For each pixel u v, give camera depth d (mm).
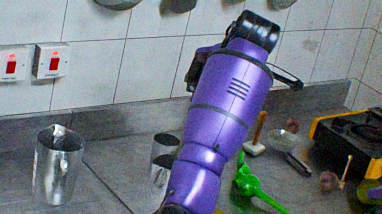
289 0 2235
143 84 2132
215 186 1379
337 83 2588
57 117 2001
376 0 2525
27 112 1965
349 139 2212
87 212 1786
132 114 2138
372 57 2582
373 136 2198
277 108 2471
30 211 1750
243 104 1410
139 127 2176
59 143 1835
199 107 1421
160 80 2159
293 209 1950
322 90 2559
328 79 2579
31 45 1875
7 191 1807
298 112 2537
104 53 2007
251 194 1942
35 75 1892
